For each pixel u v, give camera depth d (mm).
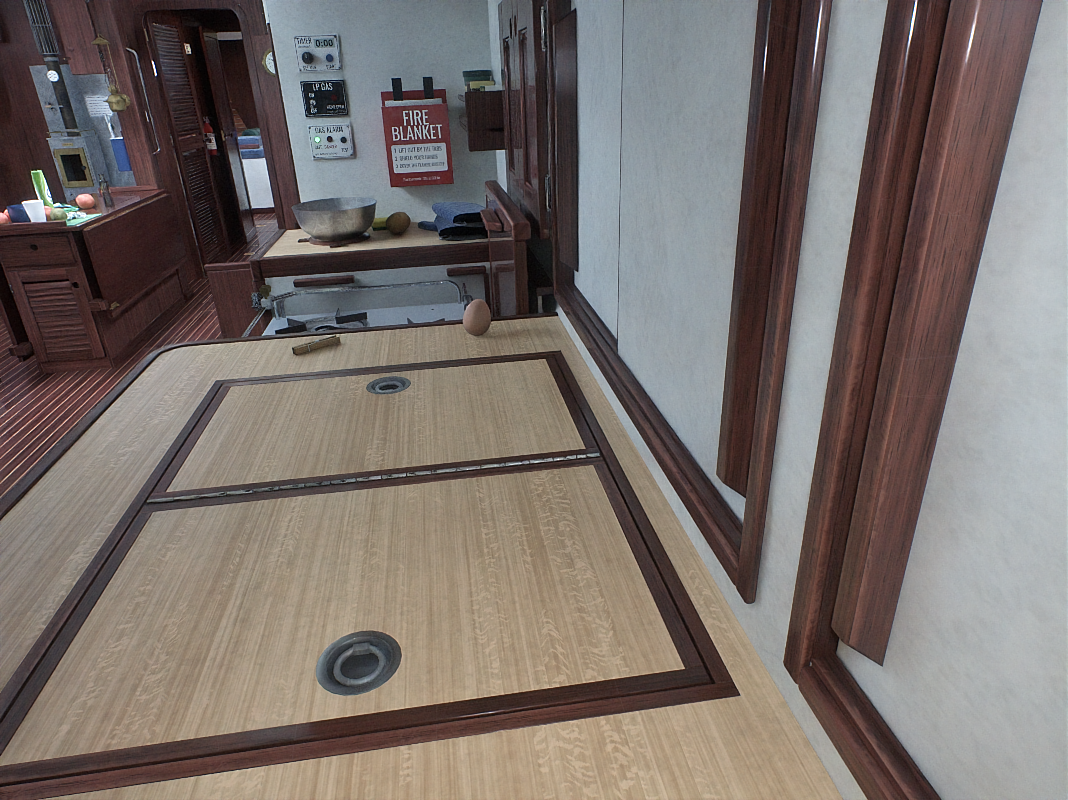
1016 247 240
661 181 602
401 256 1621
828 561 359
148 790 389
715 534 500
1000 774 271
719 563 517
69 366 3587
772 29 350
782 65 358
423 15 1745
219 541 602
